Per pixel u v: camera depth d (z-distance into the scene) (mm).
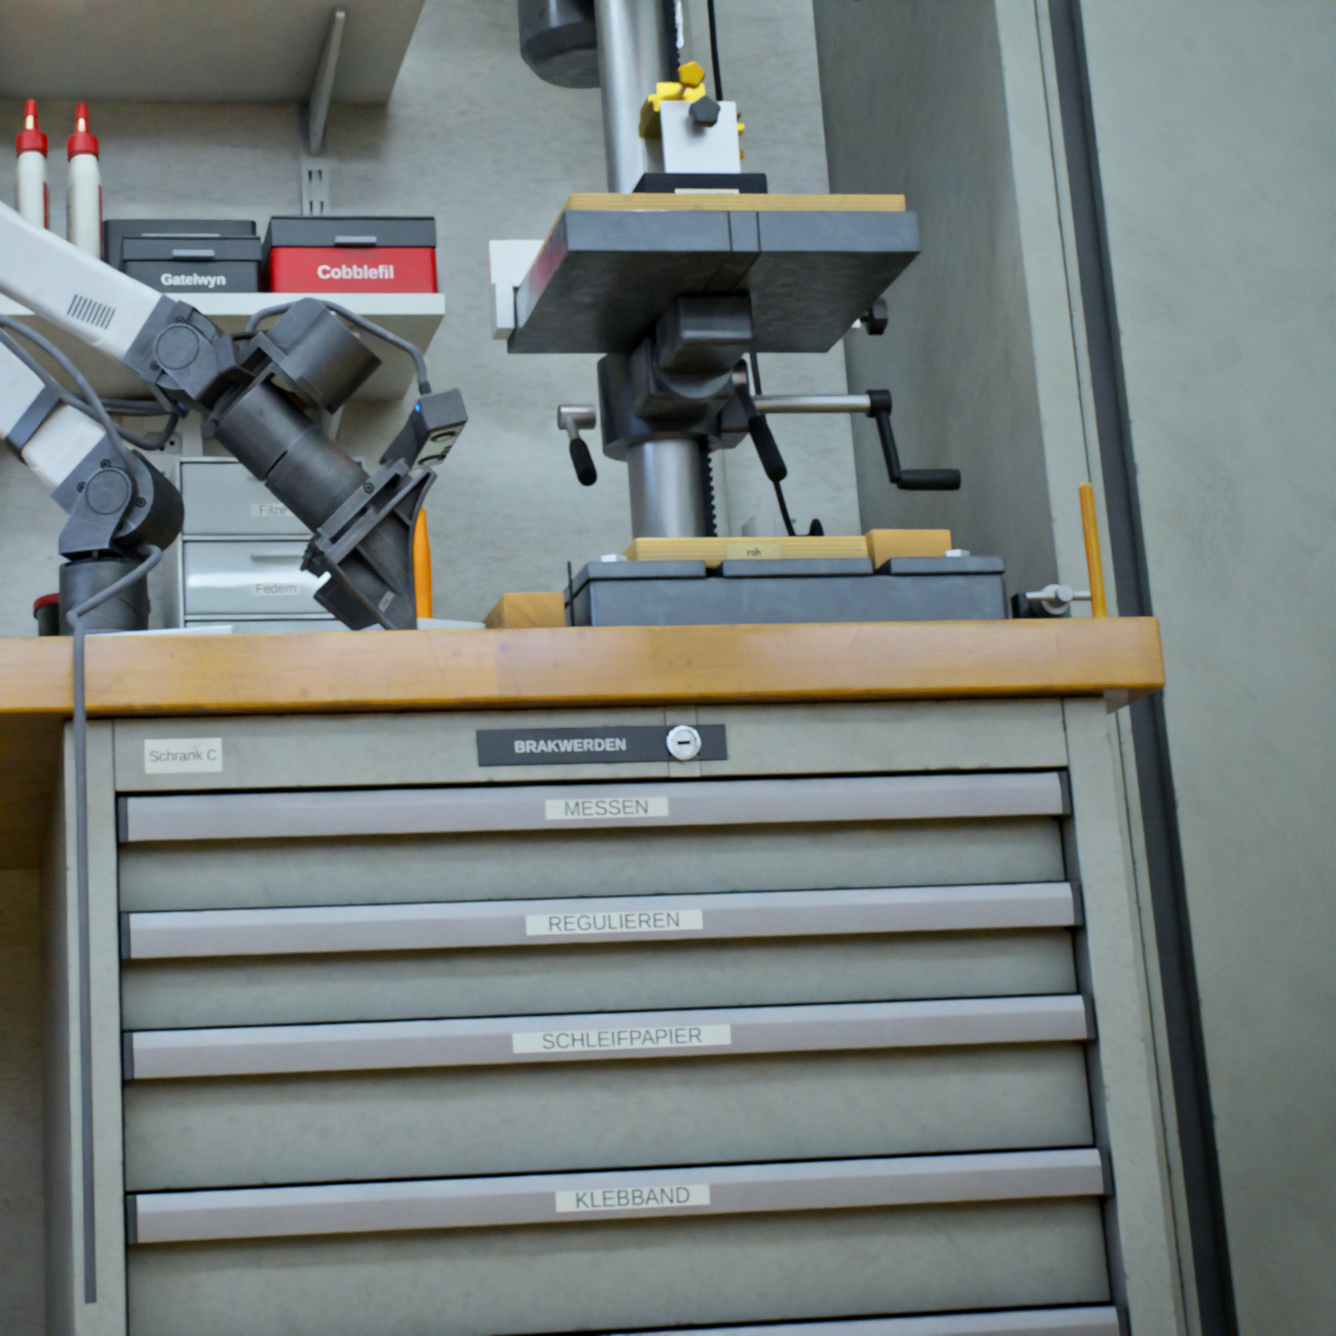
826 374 2841
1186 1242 2171
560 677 1925
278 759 1906
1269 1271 2175
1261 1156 2197
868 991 1947
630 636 1940
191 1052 1847
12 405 2086
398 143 2839
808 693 1949
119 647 1886
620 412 2383
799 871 1962
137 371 2057
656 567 2003
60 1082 2018
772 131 2902
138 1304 1823
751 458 2805
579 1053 1884
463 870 1928
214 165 2804
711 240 2146
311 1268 1845
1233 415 2360
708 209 2161
